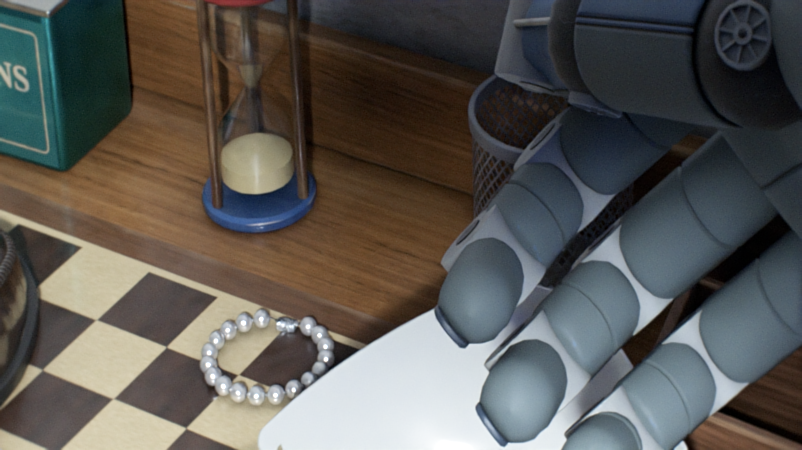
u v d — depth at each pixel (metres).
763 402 1.059
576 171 0.769
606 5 0.688
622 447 0.735
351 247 1.234
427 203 1.264
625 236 0.778
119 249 1.240
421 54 1.262
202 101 1.344
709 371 0.770
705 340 0.768
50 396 1.143
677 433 0.764
